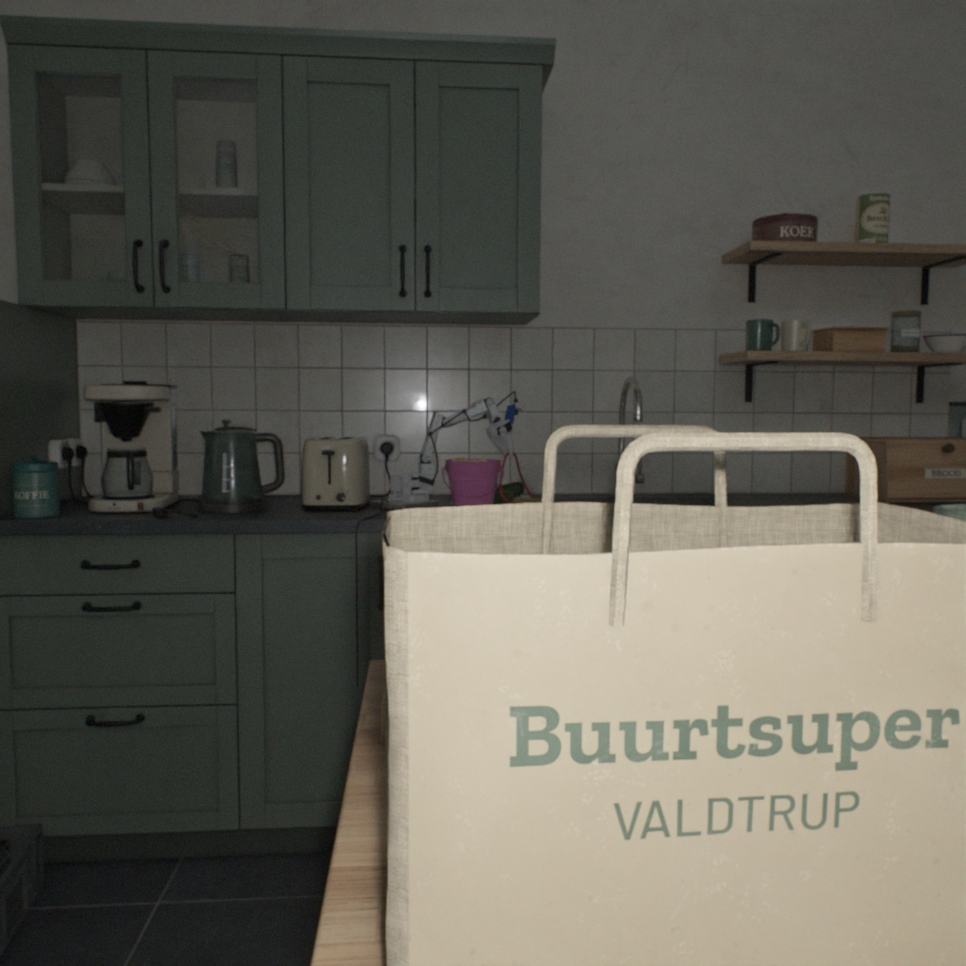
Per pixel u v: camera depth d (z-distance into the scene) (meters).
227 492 2.277
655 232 2.787
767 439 0.402
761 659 0.414
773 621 0.414
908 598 0.420
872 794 0.429
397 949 0.411
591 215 2.766
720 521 0.598
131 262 2.339
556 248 2.766
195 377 2.701
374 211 2.387
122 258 2.651
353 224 2.385
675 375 2.822
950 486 2.589
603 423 2.817
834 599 0.416
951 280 2.878
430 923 0.406
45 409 2.444
